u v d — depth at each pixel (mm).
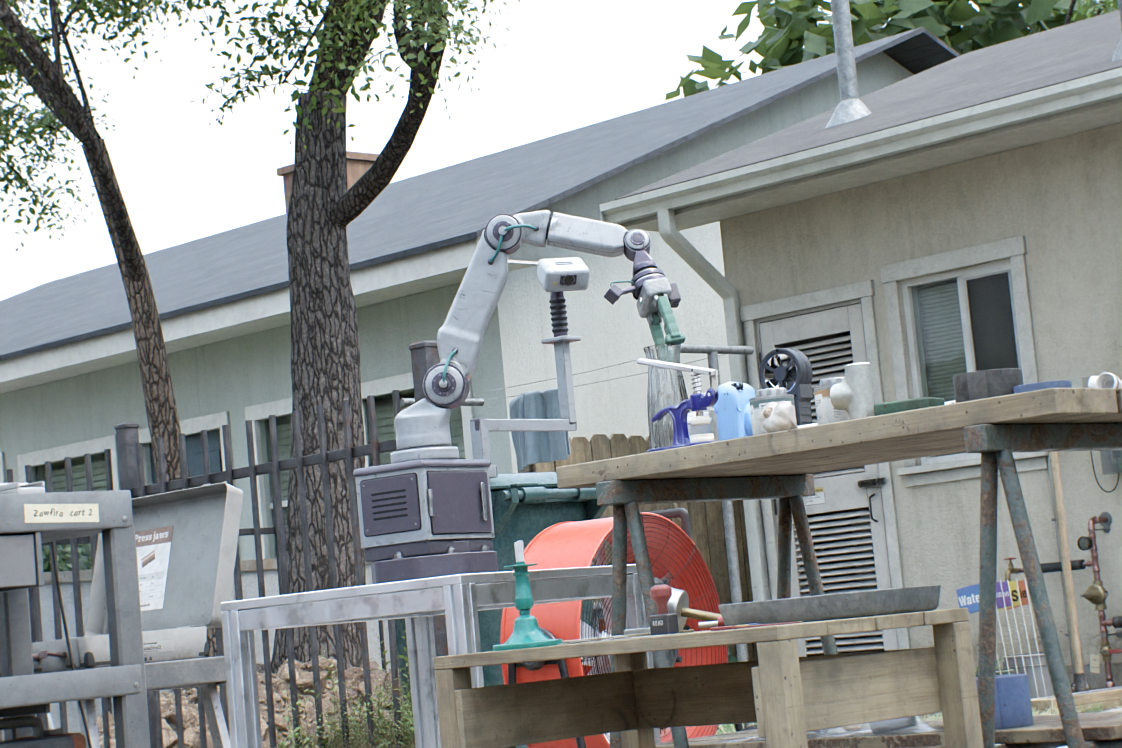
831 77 18463
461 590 4119
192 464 17916
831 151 12304
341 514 10648
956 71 14672
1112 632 11821
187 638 5627
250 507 17351
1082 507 11941
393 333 16327
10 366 18510
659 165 16938
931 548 12553
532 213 4539
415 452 4464
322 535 10600
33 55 10268
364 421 16592
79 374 18742
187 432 17822
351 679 9652
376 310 16447
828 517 13028
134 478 8467
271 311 16389
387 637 12460
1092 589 11663
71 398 18868
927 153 12121
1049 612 3622
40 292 25091
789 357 4405
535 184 16862
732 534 11027
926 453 4255
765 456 3961
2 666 5246
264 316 16440
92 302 20812
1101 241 11884
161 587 5935
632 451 13602
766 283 13325
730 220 13508
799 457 4040
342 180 10799
